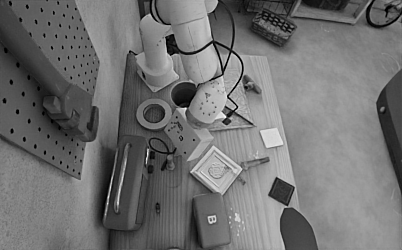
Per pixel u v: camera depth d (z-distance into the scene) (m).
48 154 0.313
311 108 1.989
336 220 1.589
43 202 0.328
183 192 0.724
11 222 0.250
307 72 2.166
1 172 0.240
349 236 1.544
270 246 0.674
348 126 1.943
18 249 0.256
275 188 0.745
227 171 0.757
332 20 2.531
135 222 0.551
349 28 2.545
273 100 0.901
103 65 0.638
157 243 0.656
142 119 0.801
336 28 2.513
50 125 0.320
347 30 2.523
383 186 1.726
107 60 0.676
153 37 0.677
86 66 0.458
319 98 2.044
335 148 1.840
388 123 1.573
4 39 0.189
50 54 0.315
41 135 0.295
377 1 2.730
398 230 1.575
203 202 0.634
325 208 1.623
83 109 0.343
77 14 0.402
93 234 0.532
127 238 0.655
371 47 2.443
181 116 0.594
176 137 0.618
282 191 0.740
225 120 0.661
